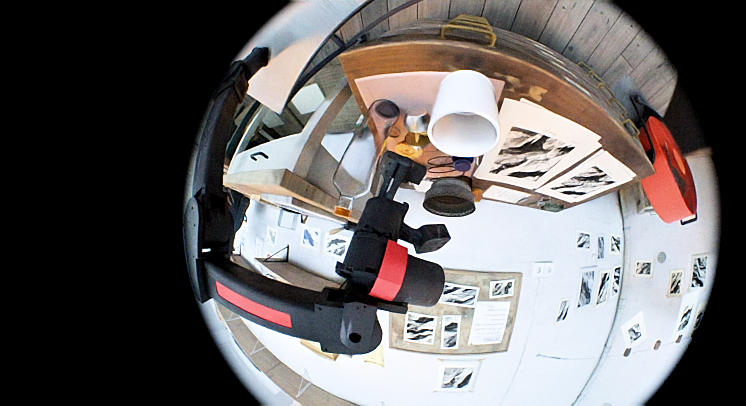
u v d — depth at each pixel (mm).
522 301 782
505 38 213
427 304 161
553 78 156
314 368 454
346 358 562
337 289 139
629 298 733
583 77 241
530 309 775
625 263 893
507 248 839
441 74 198
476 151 252
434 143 230
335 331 91
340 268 115
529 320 759
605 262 913
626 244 929
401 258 150
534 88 193
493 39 150
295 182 202
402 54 152
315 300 100
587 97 160
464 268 791
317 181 306
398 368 605
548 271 812
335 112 281
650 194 337
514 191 671
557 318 772
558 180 496
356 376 529
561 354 705
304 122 634
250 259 533
